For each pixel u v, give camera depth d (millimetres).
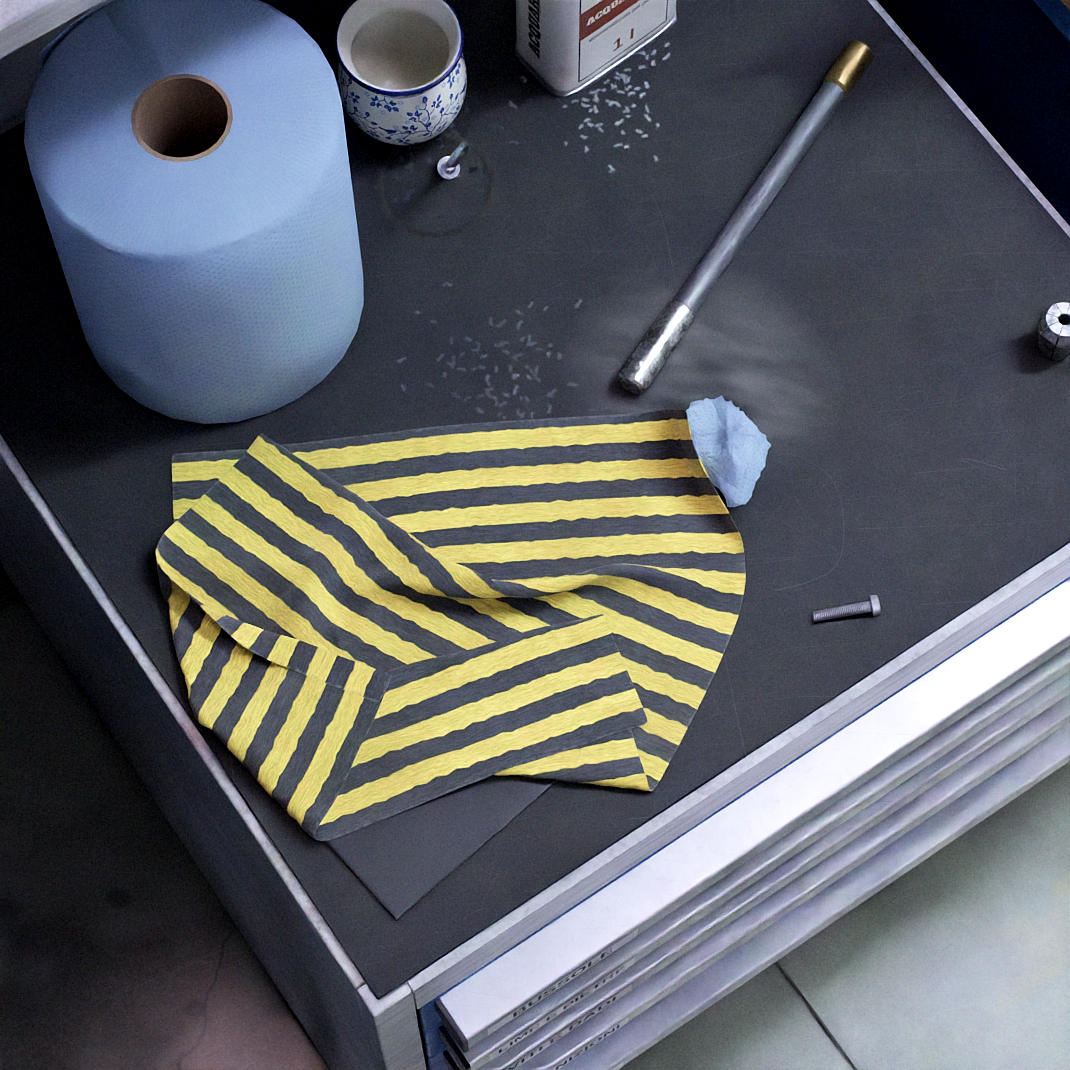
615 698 1894
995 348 2000
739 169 2056
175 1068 2559
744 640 1915
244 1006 2581
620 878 1913
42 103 1801
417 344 2002
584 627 1911
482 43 2098
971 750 2106
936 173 2055
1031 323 2008
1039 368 1994
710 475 1941
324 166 1783
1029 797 2657
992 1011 2578
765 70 2088
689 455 1941
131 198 1773
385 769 1869
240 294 1814
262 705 1883
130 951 2601
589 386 1989
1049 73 2315
